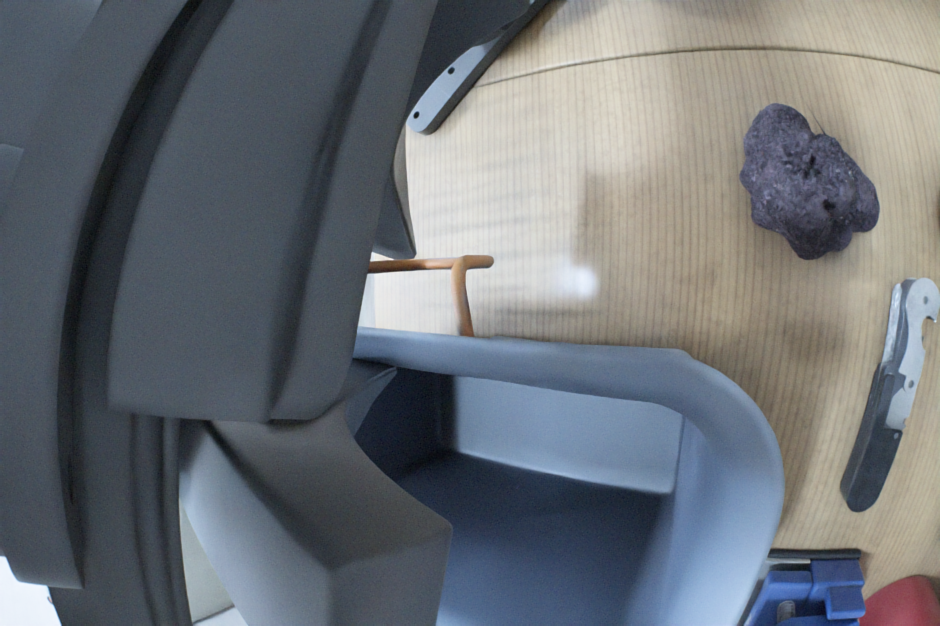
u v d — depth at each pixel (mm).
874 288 118
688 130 167
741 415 55
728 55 146
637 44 174
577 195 207
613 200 195
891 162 102
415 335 93
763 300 155
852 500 111
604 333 205
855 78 105
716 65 151
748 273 159
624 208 193
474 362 89
